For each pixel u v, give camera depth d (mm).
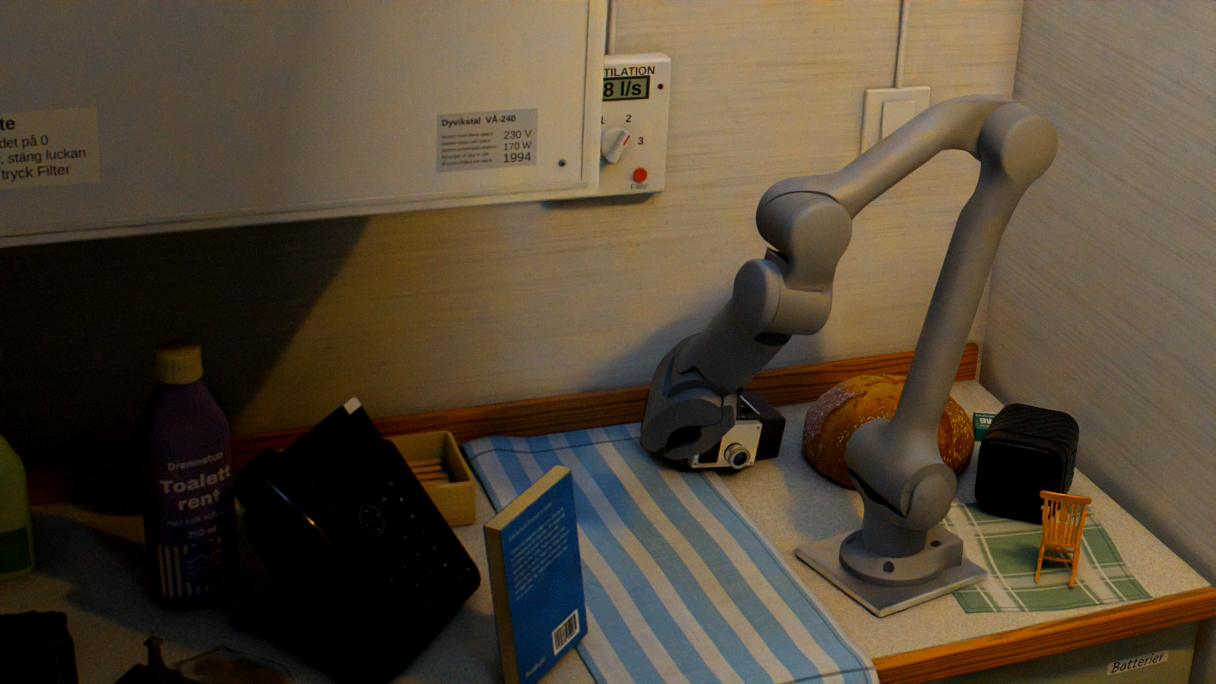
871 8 2151
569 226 2054
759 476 2106
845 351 2307
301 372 1948
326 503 1621
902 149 1762
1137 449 2140
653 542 1941
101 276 1795
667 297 2151
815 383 2282
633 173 2040
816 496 2082
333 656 1623
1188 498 2065
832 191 1732
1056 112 2216
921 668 1825
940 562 1945
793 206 1711
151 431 1633
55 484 1826
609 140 2001
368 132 1498
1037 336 2299
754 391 2240
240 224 1467
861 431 1934
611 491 2023
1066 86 2193
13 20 1314
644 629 1793
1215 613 2042
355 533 1683
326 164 1488
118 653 1624
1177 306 2049
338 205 1505
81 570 1732
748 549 1952
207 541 1692
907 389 1891
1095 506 2144
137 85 1383
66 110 1360
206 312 1868
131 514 1838
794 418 2245
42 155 1361
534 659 1676
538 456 2070
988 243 1855
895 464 1884
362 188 1512
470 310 2027
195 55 1399
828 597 1897
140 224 1422
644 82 2007
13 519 1675
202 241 1840
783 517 2030
